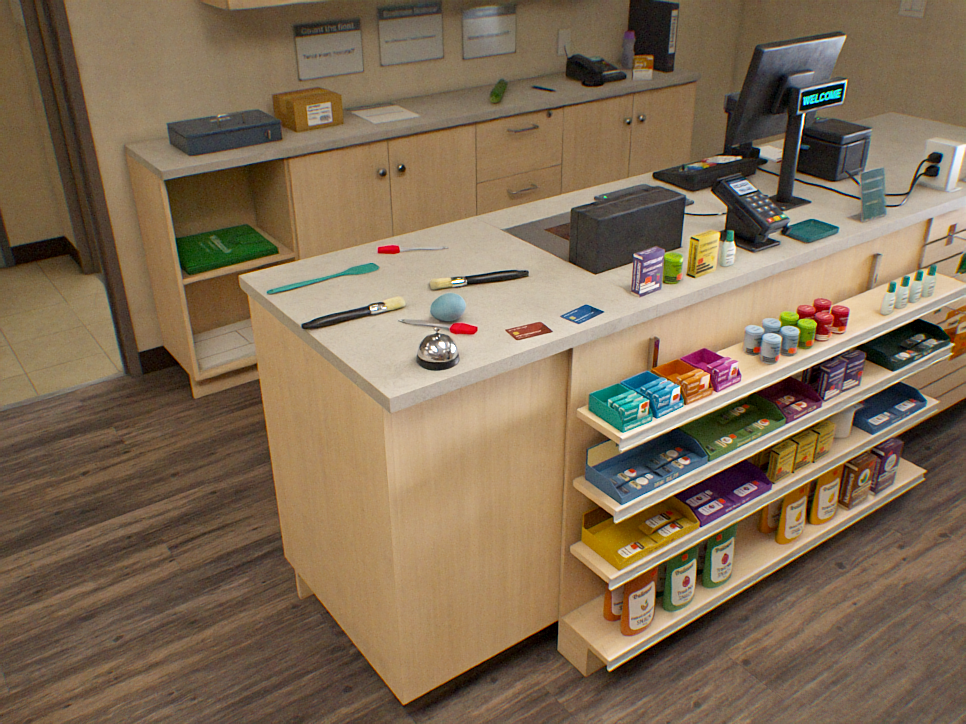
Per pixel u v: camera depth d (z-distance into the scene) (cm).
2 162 442.9
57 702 223.3
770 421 225.3
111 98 318.6
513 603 218.5
